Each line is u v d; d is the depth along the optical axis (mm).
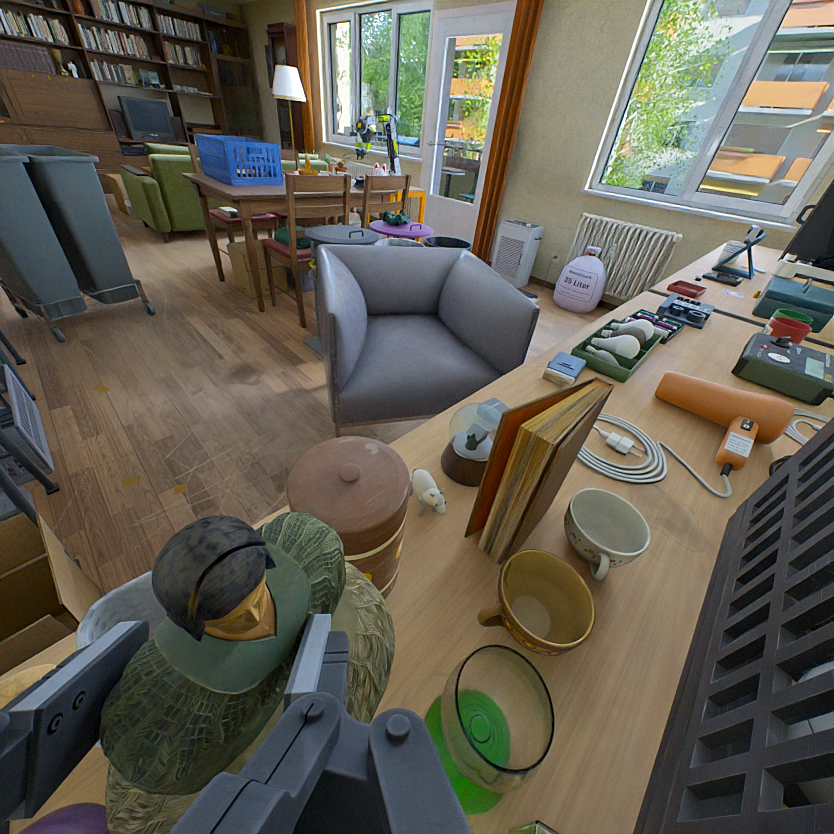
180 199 3403
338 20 4245
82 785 252
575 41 2697
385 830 58
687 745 264
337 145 4902
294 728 73
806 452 398
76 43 4447
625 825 261
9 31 3978
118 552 1105
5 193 1627
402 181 2372
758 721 216
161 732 85
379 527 274
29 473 1257
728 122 2350
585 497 445
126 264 2141
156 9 4785
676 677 339
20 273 1780
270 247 2289
